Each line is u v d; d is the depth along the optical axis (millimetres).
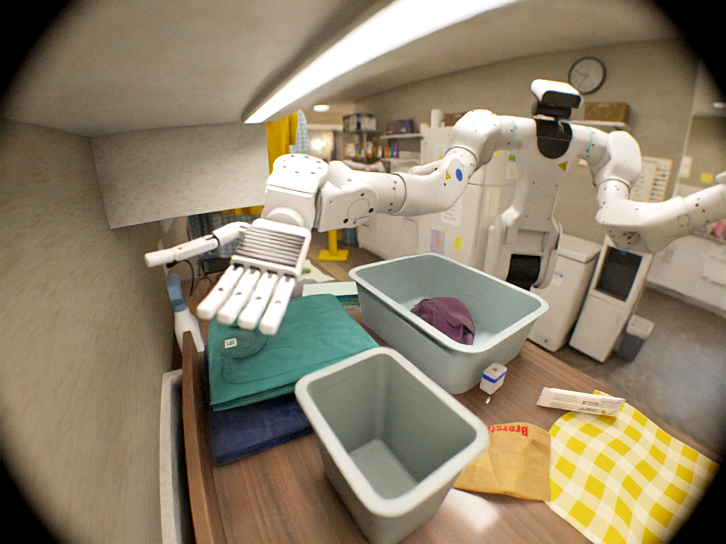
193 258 2114
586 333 1881
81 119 227
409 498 173
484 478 313
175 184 442
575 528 244
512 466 314
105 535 165
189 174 449
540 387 472
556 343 1932
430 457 291
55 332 203
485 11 98
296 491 316
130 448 285
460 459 200
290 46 146
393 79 3261
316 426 233
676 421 1245
